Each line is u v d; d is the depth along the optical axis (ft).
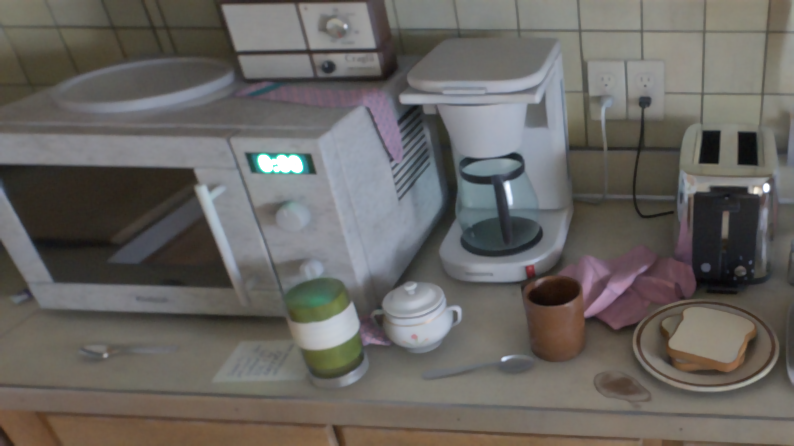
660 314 3.392
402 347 3.291
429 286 3.267
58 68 4.428
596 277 3.562
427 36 4.152
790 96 4.192
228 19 3.355
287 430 3.180
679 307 3.441
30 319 3.513
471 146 3.431
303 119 3.072
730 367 2.989
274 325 3.449
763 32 4.012
